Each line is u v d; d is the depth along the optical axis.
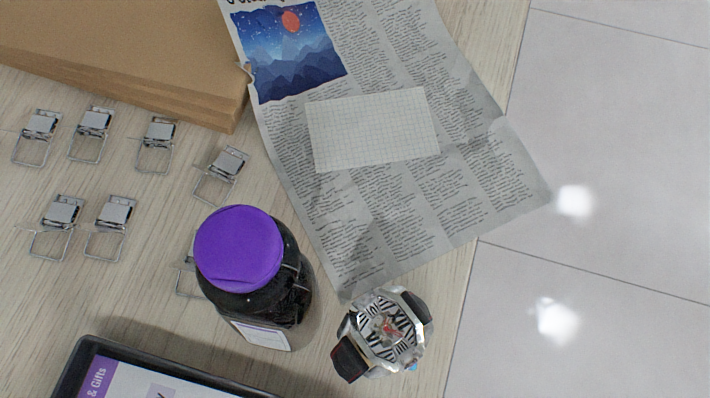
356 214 0.445
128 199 0.450
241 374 0.399
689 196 1.425
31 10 0.475
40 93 0.489
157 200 0.450
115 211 0.438
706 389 1.247
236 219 0.243
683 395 1.242
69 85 0.492
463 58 0.504
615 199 1.421
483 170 0.461
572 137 1.490
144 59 0.456
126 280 0.425
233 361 0.403
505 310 1.312
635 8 1.656
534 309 1.314
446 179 0.458
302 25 0.497
